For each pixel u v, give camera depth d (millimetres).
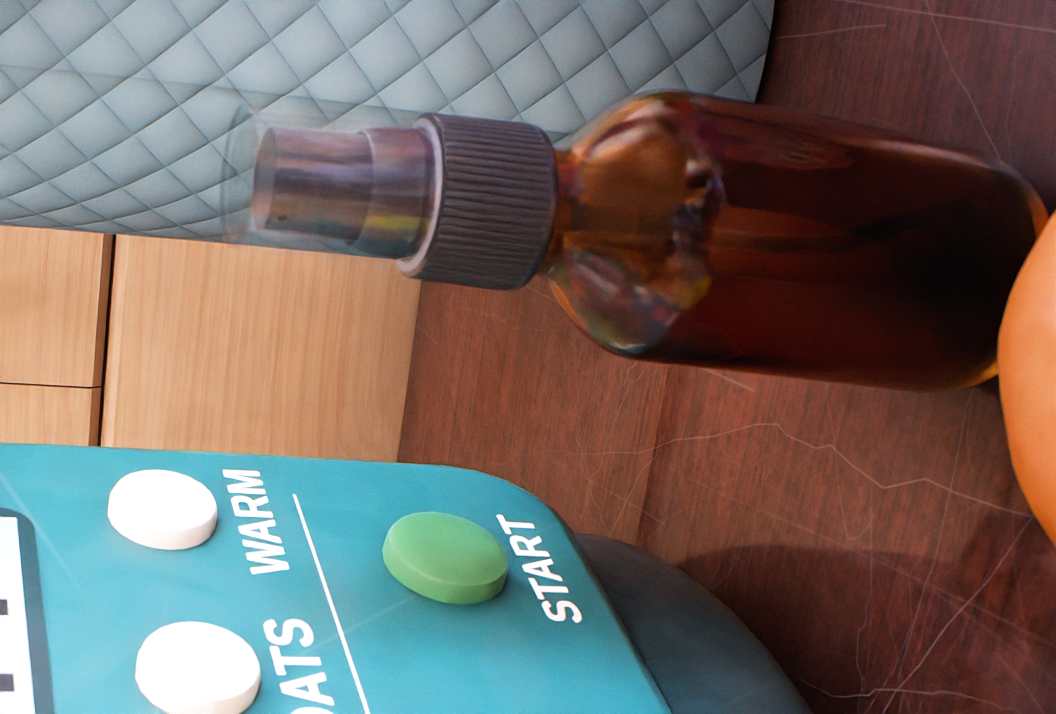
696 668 234
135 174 271
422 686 213
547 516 255
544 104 269
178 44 248
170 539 225
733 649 241
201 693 197
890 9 237
